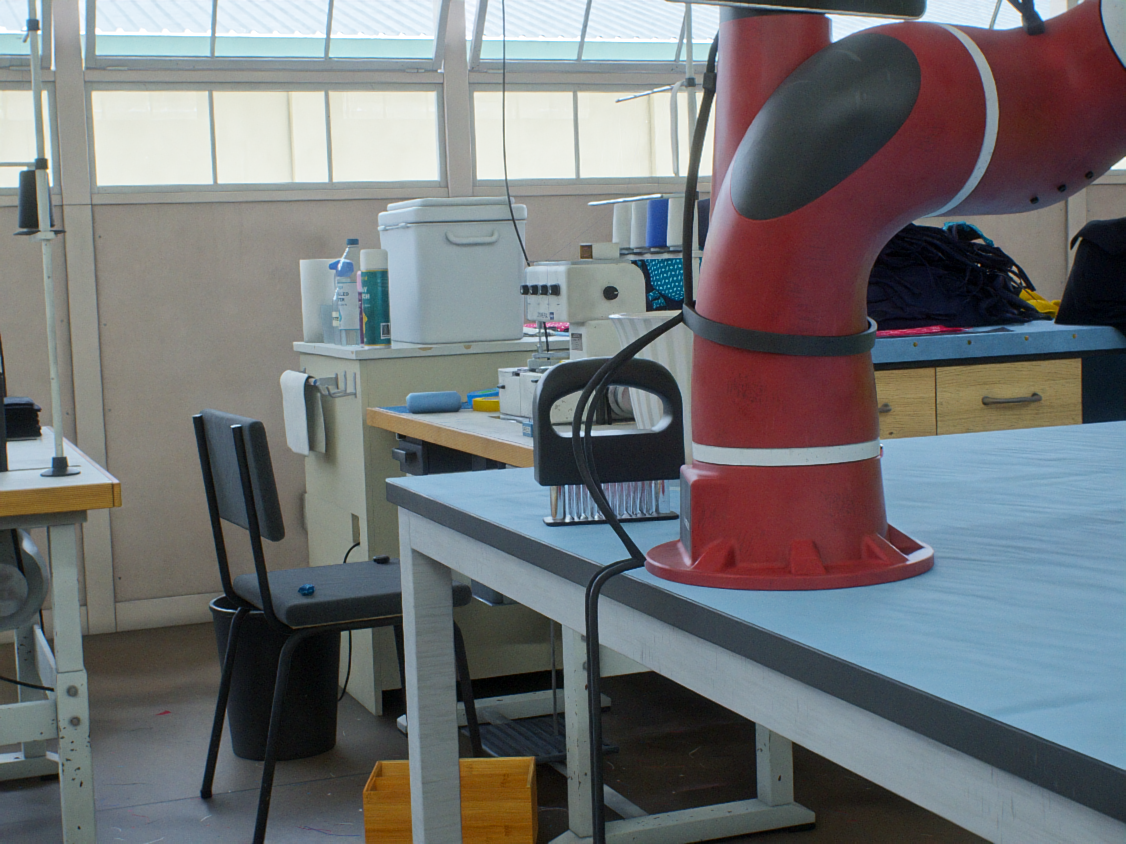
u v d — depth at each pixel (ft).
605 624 4.434
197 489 17.722
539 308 11.711
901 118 3.766
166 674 15.559
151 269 17.404
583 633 4.586
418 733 6.204
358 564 12.047
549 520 5.019
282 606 10.762
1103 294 13.091
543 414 4.942
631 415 11.302
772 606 3.738
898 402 12.259
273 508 10.570
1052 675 3.050
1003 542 4.448
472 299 14.167
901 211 3.890
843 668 3.231
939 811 3.015
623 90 19.100
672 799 11.435
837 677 3.255
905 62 3.781
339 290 14.191
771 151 3.817
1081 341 12.693
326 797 11.745
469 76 18.416
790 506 3.996
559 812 11.247
